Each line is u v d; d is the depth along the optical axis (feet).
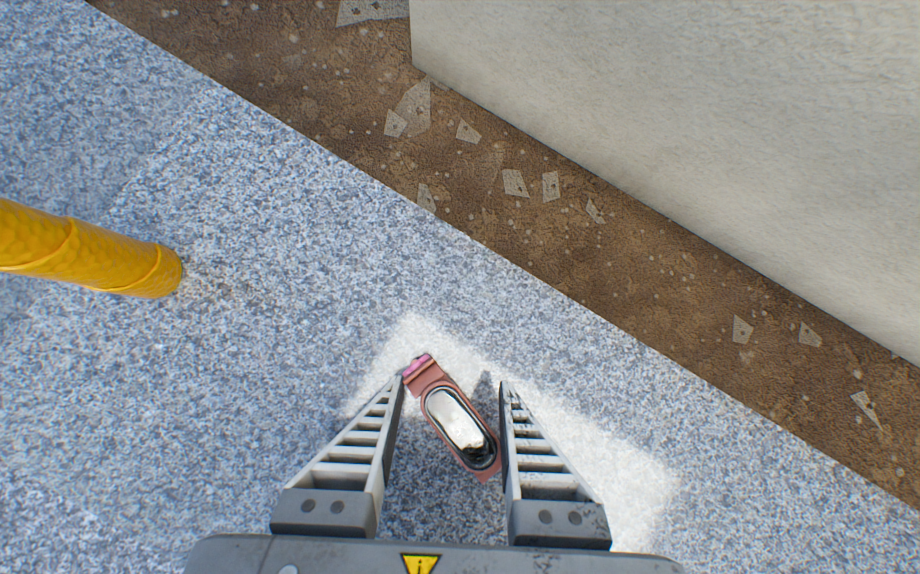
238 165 0.782
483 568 0.394
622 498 0.769
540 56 2.782
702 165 2.898
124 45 0.791
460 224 3.568
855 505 0.806
